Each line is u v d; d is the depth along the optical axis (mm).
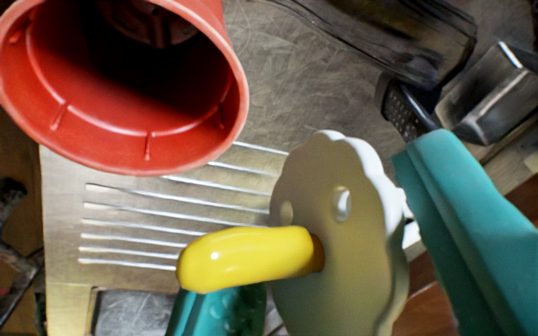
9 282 2818
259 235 65
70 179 577
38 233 2345
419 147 67
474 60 458
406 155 69
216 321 71
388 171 612
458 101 473
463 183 54
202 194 627
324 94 483
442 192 54
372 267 58
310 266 68
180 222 686
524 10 412
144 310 1207
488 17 416
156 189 609
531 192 396
